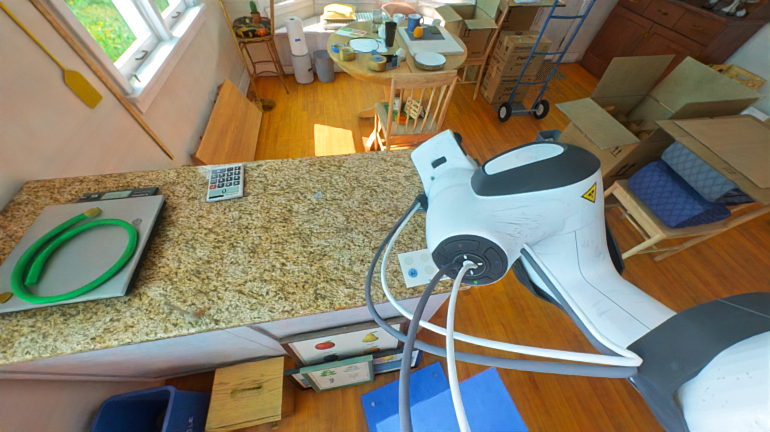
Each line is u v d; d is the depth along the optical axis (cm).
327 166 88.6
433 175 34.1
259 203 78.1
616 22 300.2
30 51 85.6
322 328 89.3
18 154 79.1
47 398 78.9
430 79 138.2
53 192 77.6
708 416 9.5
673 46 253.0
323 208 77.9
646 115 166.7
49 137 88.0
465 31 226.9
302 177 85.1
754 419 8.1
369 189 83.1
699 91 142.5
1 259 64.6
